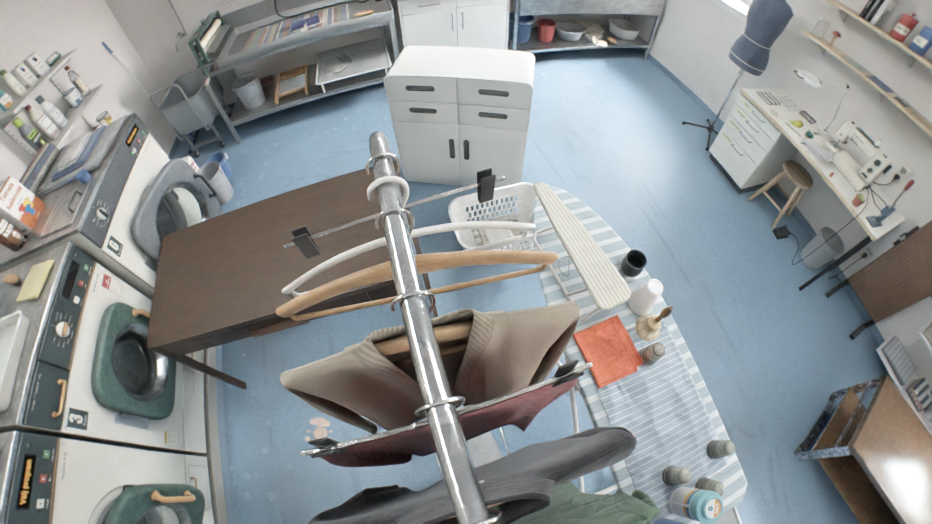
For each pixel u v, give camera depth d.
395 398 0.649
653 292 0.928
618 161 2.625
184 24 2.290
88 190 0.998
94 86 1.751
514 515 0.331
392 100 1.909
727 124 2.319
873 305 1.680
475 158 2.220
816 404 1.564
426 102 1.896
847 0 1.354
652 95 3.165
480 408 0.359
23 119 1.164
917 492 0.872
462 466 0.241
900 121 1.314
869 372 1.615
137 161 1.307
